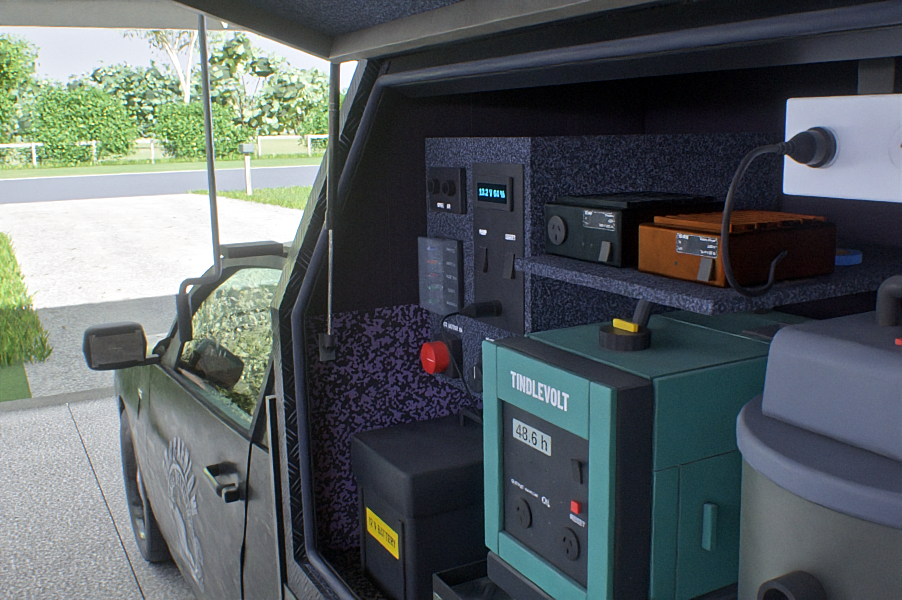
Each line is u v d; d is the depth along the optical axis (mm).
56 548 3753
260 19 1371
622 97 1897
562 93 1823
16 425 5391
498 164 1412
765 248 1056
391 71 1545
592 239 1241
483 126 1747
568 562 1147
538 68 1140
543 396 1137
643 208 1204
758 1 836
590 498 1069
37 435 5203
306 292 1532
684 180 1492
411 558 1447
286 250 2239
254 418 2079
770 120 1631
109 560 3642
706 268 1046
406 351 1740
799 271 1091
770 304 1039
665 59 951
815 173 900
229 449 2195
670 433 1069
